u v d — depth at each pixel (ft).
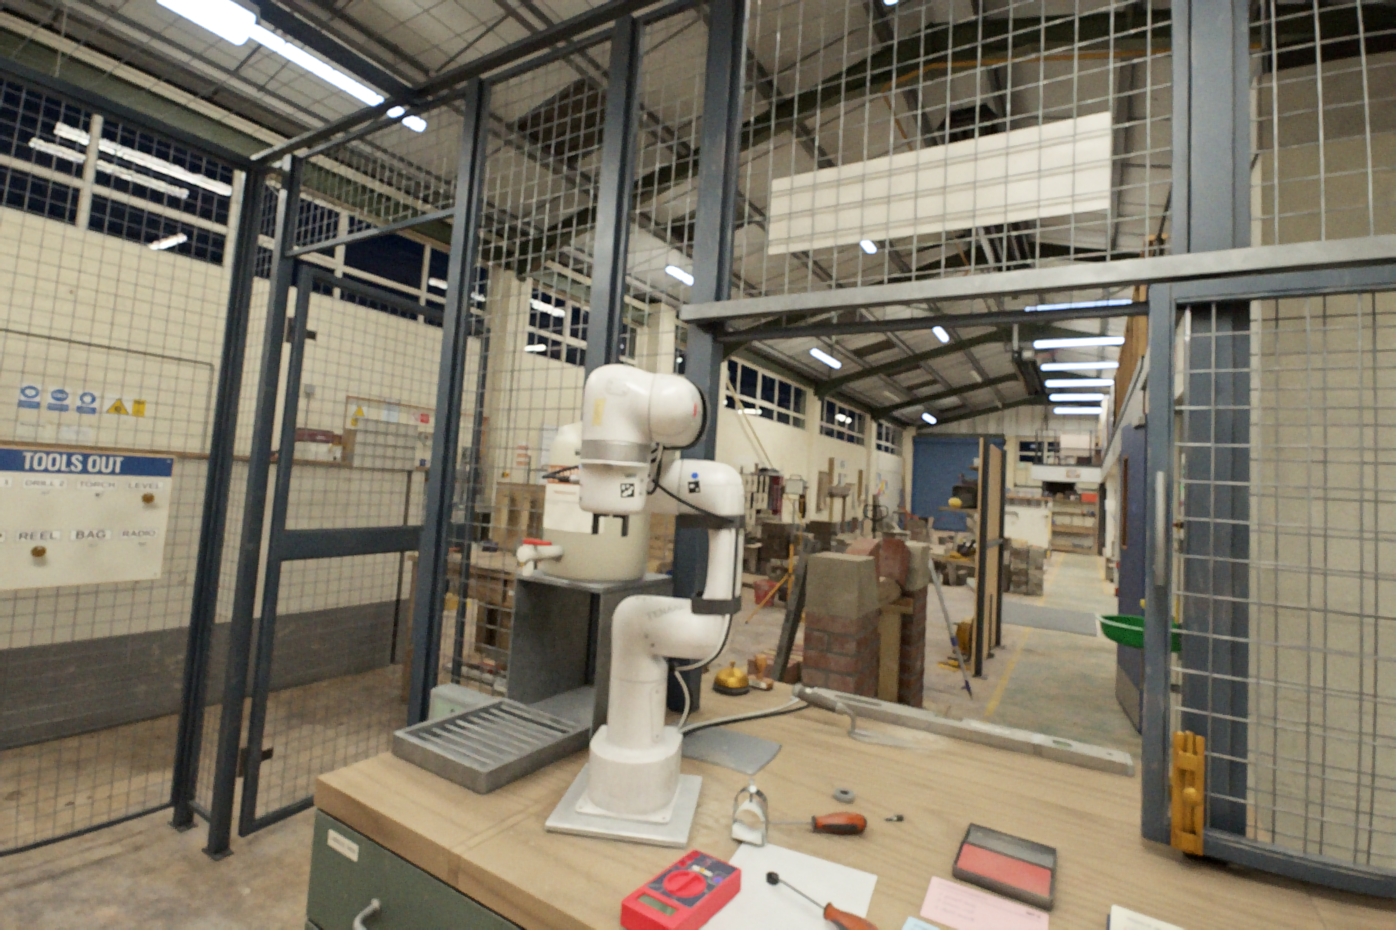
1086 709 14.437
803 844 2.733
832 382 64.387
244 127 21.072
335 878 2.901
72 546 6.745
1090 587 37.109
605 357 4.840
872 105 25.870
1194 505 2.922
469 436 29.133
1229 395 2.893
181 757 7.660
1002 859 2.628
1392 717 5.239
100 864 6.810
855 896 2.393
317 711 11.474
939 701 13.512
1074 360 67.574
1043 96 24.505
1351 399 5.561
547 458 33.330
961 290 3.405
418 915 2.598
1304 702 5.538
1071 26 19.342
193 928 6.009
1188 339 3.025
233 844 7.383
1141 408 18.188
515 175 26.709
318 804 3.008
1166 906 2.449
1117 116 24.300
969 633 18.368
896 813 3.052
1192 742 2.718
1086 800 3.309
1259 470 2.745
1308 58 5.938
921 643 11.460
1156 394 2.938
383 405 25.515
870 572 8.613
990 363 70.541
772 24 21.155
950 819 3.025
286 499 7.593
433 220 6.206
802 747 3.775
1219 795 2.723
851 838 2.804
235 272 8.051
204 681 7.753
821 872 2.532
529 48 5.722
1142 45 18.403
